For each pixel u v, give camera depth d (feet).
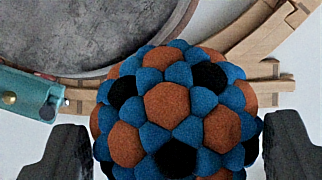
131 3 0.600
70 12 0.602
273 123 0.462
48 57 0.613
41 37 0.608
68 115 1.250
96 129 0.484
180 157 0.425
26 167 0.427
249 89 0.483
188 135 0.421
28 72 1.186
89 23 0.605
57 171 0.420
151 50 0.480
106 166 0.480
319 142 1.283
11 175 1.294
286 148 0.423
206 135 0.433
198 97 0.432
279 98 1.247
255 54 1.183
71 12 0.602
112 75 0.503
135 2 0.600
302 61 1.220
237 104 0.452
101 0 0.599
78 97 1.189
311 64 1.223
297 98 1.247
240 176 0.474
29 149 1.274
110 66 0.622
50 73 0.630
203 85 0.447
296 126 0.451
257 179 1.310
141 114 0.436
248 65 1.191
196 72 0.453
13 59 0.614
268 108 1.254
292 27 1.167
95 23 0.605
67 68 0.616
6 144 1.269
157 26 0.606
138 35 0.608
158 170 0.440
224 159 0.448
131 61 0.478
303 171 0.392
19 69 1.184
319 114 1.261
